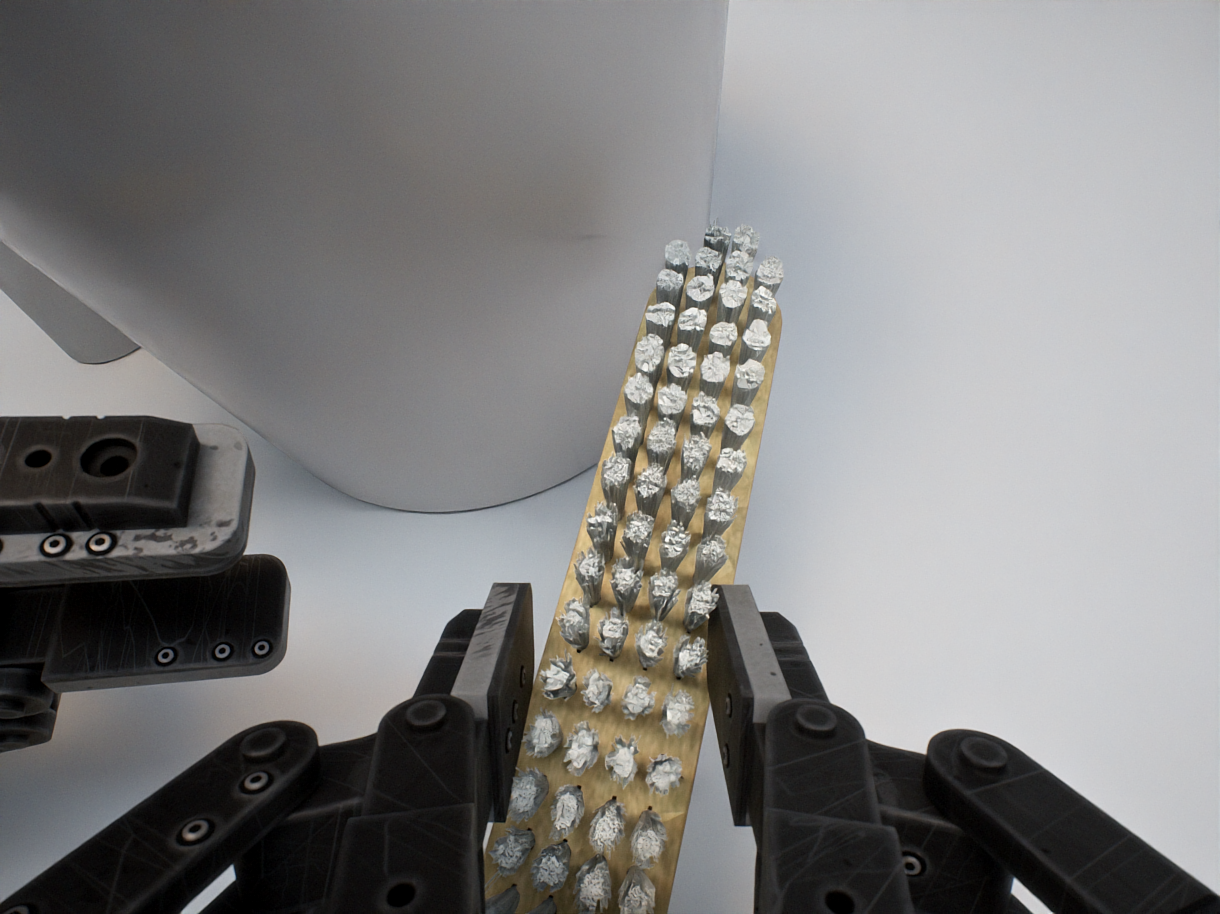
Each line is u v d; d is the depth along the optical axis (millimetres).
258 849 80
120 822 73
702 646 119
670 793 130
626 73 152
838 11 421
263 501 301
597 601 145
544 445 251
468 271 166
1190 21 375
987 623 236
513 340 195
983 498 258
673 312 147
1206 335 279
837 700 231
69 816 245
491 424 227
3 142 120
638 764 132
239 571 134
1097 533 246
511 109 138
